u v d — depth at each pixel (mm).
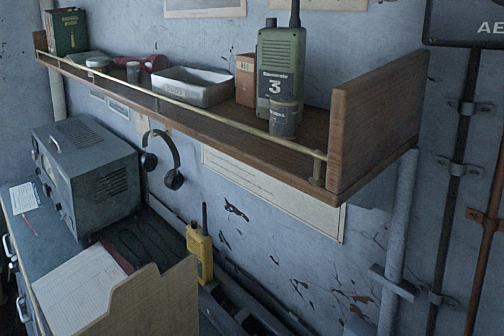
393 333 441
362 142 302
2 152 1550
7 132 1548
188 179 826
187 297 559
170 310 539
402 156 391
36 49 1225
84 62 937
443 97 363
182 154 830
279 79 434
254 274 676
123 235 920
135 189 986
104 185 923
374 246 456
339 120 279
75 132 1157
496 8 282
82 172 884
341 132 280
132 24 937
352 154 295
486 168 343
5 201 1146
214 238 774
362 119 295
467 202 361
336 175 290
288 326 620
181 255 829
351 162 296
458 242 374
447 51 354
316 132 412
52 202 1110
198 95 536
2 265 1627
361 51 428
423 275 410
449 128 363
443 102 360
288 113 394
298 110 428
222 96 548
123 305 479
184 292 552
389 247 423
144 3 863
